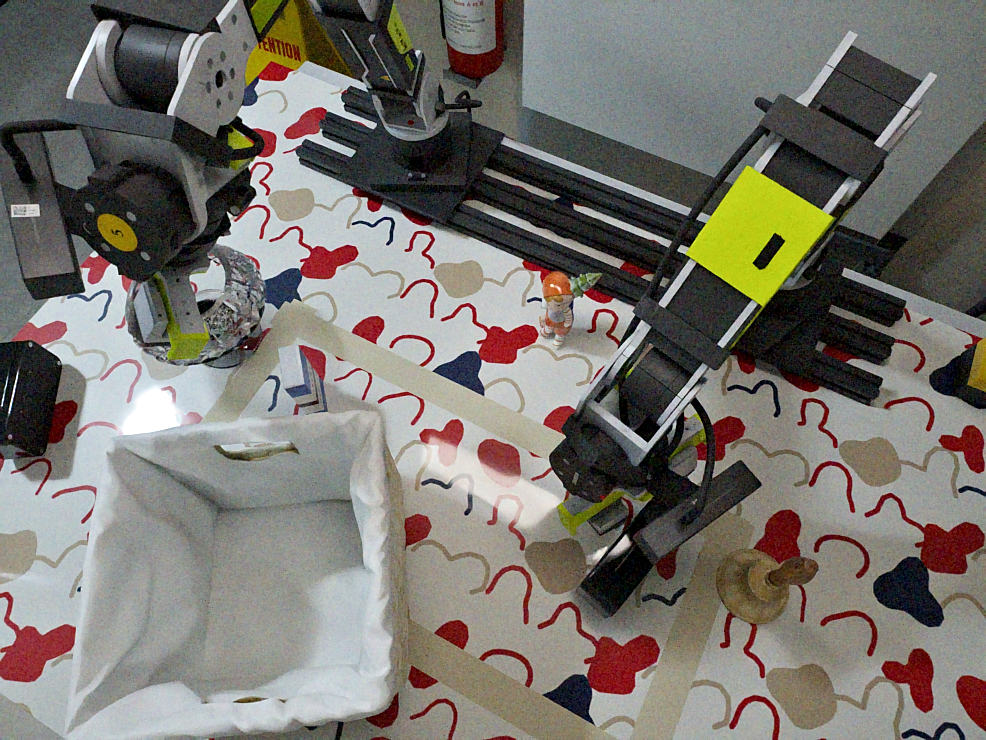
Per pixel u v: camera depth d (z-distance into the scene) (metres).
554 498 0.771
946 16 1.098
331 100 1.050
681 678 0.688
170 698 0.530
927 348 0.847
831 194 0.425
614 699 0.681
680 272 0.485
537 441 0.801
